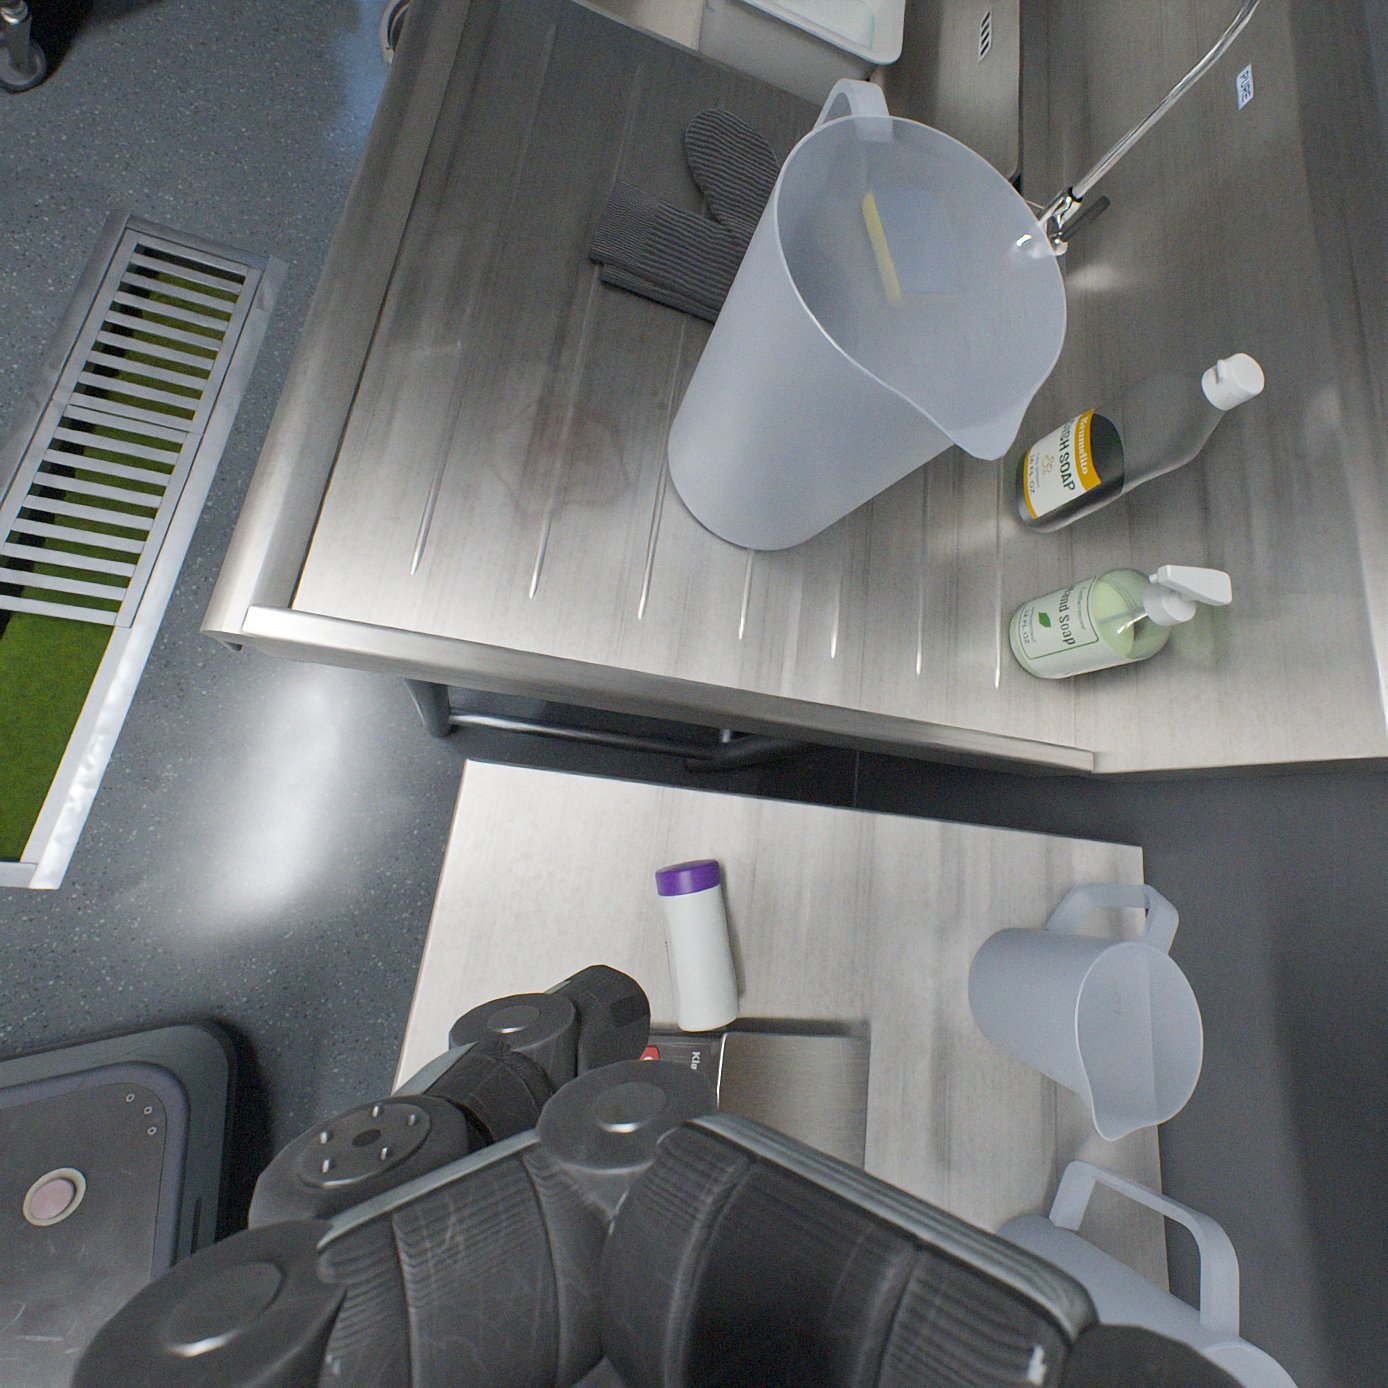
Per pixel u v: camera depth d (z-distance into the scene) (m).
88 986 1.047
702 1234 0.079
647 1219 0.082
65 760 1.098
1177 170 0.669
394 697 1.266
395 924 1.185
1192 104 0.670
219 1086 0.967
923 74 1.113
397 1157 0.107
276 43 1.486
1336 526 0.474
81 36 1.363
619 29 0.665
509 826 0.453
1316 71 0.572
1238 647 0.520
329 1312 0.072
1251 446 0.542
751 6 1.032
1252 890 0.528
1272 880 0.517
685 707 0.512
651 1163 0.087
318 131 1.470
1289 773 0.510
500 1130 0.126
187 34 1.430
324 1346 0.071
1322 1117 0.464
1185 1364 0.062
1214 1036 0.533
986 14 0.955
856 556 0.613
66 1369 0.779
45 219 1.268
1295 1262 0.464
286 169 1.429
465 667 0.468
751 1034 0.449
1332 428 0.490
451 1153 0.110
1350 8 0.585
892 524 0.633
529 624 0.509
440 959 0.424
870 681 0.589
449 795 1.257
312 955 1.139
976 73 0.949
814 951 0.498
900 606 0.616
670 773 1.394
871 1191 0.082
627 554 0.546
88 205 1.296
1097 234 0.755
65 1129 0.819
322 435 0.477
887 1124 0.486
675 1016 0.459
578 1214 0.085
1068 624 0.577
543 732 1.133
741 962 0.480
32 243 1.253
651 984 0.459
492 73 0.608
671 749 1.193
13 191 1.263
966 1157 0.499
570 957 0.447
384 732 1.247
